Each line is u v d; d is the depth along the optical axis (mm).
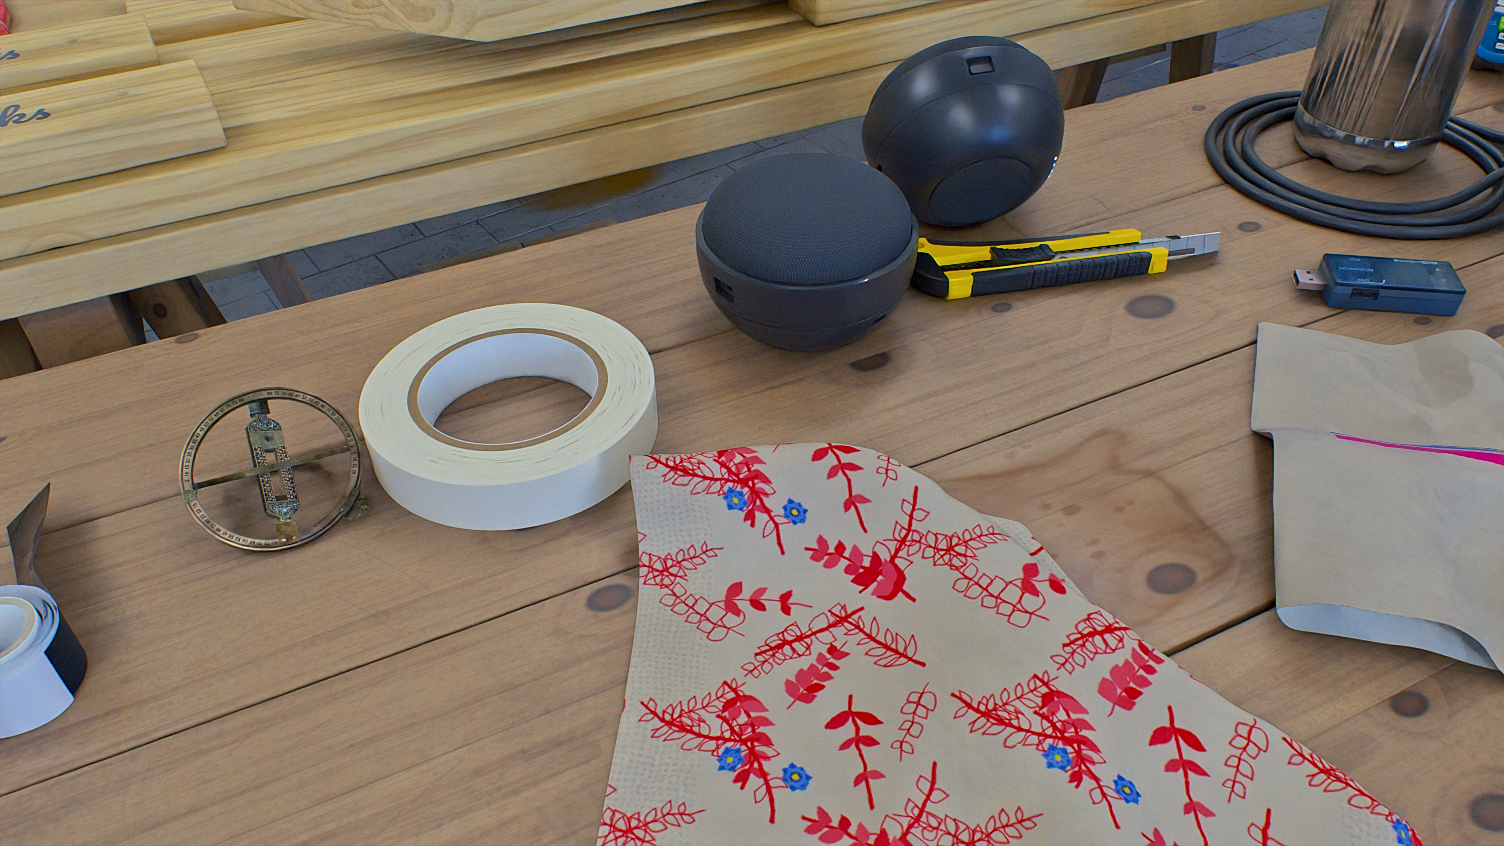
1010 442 501
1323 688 400
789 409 520
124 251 583
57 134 559
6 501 480
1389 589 398
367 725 393
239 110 635
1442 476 435
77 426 517
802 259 501
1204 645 416
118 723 395
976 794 362
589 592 438
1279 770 365
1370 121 653
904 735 381
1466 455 444
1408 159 665
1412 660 409
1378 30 626
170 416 522
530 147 655
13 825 366
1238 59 2684
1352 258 582
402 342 520
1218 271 602
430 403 509
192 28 743
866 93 731
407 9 637
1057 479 483
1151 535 457
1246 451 495
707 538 443
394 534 463
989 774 363
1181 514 466
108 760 384
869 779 373
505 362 534
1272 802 360
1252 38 2776
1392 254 613
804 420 514
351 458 473
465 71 671
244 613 432
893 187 536
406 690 404
